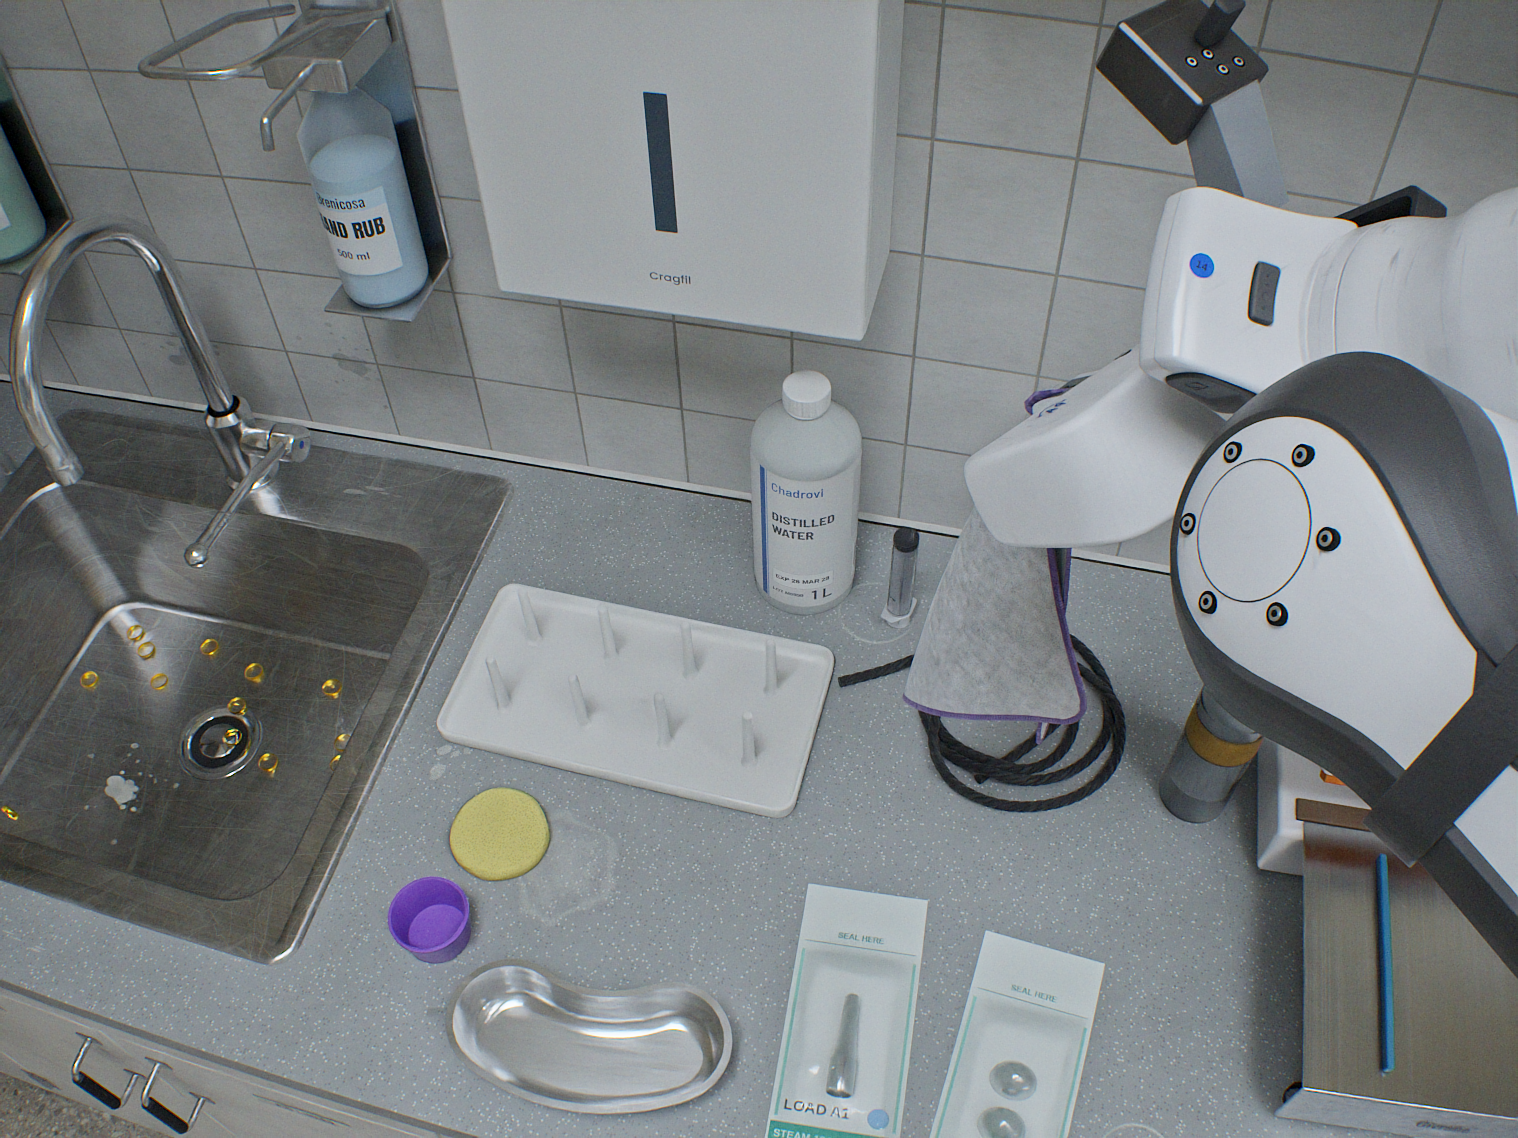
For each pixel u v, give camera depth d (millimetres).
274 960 916
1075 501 454
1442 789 256
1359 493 280
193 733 1259
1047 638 656
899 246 936
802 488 981
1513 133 737
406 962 918
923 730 1033
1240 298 399
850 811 989
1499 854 251
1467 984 806
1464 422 278
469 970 913
